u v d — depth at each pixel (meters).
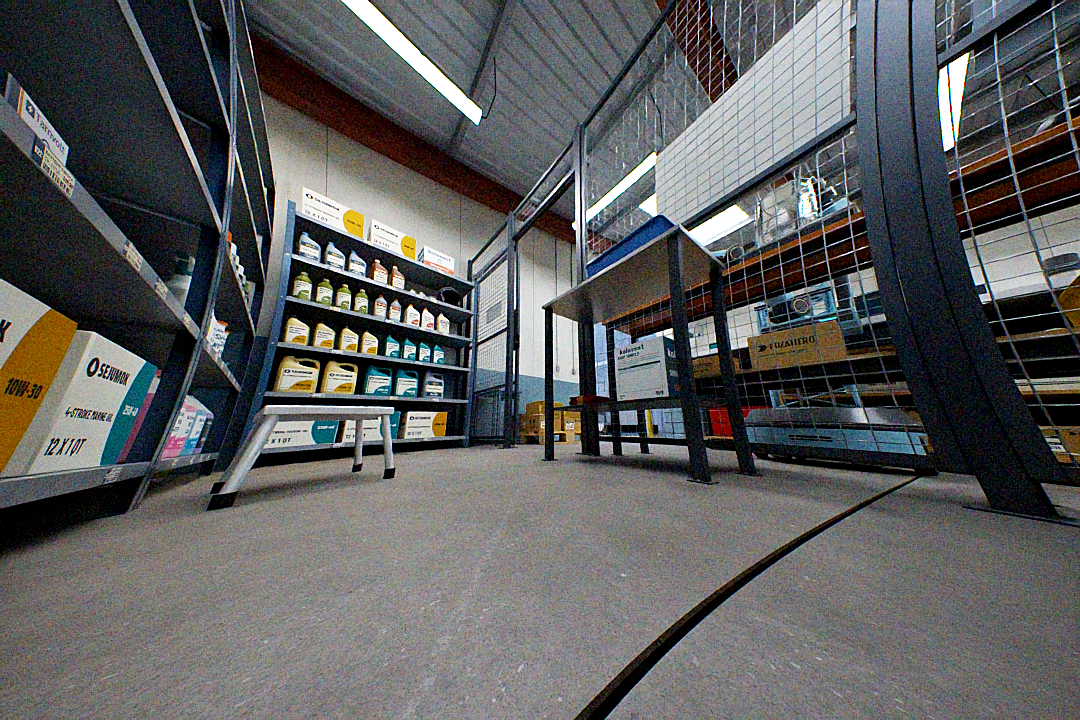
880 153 1.063
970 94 5.153
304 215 2.501
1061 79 0.925
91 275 0.741
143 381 0.876
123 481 0.949
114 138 0.866
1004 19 0.995
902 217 0.999
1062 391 1.745
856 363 1.074
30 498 0.563
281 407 0.913
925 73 1.057
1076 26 4.730
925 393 0.922
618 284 1.336
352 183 3.207
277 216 2.794
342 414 1.005
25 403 0.573
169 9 0.950
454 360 3.505
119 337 1.110
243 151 1.659
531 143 3.950
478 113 2.699
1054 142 0.949
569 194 4.871
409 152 3.547
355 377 2.502
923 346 0.928
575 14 2.987
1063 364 1.068
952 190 1.031
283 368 2.266
